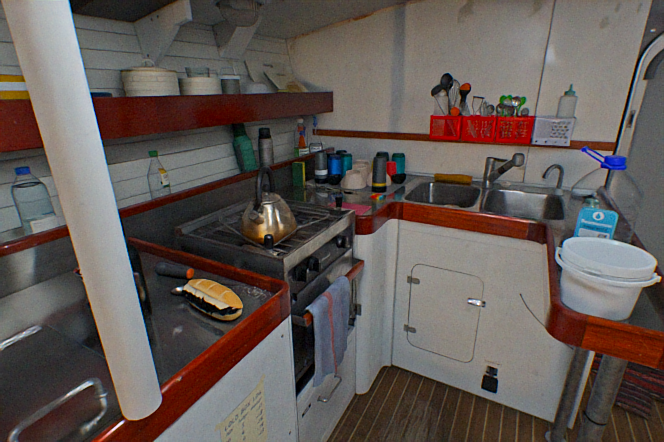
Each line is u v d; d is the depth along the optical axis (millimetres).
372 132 2346
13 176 1168
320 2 1827
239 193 1758
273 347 920
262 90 1890
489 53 1906
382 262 1690
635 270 781
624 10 1602
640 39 1606
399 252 1740
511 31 1830
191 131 1773
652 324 834
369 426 1620
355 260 1488
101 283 482
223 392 771
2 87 955
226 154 1965
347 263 1462
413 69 2119
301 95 2095
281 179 2048
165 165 1643
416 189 2068
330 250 1317
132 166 1510
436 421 1640
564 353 1504
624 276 789
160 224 1391
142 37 1535
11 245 980
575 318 810
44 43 383
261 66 2210
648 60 1619
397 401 1748
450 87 1986
